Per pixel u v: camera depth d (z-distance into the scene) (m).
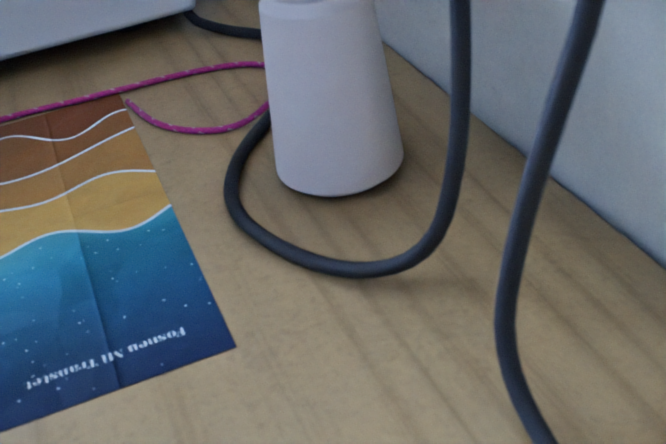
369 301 0.323
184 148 0.436
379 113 0.363
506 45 0.386
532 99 0.380
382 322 0.312
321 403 0.284
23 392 0.307
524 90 0.384
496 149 0.396
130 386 0.303
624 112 0.319
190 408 0.290
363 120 0.359
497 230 0.347
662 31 0.285
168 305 0.336
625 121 0.321
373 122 0.362
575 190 0.370
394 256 0.318
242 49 0.526
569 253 0.330
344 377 0.293
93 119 0.475
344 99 0.351
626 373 0.278
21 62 0.556
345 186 0.371
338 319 0.317
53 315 0.340
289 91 0.354
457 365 0.290
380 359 0.297
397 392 0.284
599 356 0.285
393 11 0.496
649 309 0.300
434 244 0.304
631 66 0.307
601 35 0.317
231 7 0.586
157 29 0.571
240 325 0.321
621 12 0.302
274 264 0.348
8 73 0.544
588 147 0.350
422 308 0.316
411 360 0.295
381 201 0.375
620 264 0.321
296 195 0.387
